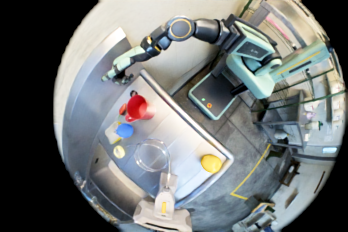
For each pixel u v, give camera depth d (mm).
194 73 1214
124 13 84
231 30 164
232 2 289
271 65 281
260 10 201
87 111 153
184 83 1204
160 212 112
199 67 1162
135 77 330
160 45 159
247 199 1181
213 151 363
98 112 221
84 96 118
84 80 96
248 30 182
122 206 192
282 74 351
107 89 218
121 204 205
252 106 1448
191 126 347
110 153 262
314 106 459
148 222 58
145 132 322
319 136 530
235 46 213
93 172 207
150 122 333
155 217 88
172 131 345
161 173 299
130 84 331
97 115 220
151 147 318
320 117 475
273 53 245
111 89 239
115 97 287
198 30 155
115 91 267
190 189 315
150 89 350
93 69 112
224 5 304
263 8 175
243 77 449
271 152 1392
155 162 311
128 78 190
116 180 403
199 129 344
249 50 237
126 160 280
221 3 276
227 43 207
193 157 344
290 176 1299
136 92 323
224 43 208
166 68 580
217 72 1000
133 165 284
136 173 279
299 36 141
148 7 125
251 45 209
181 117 346
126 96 323
